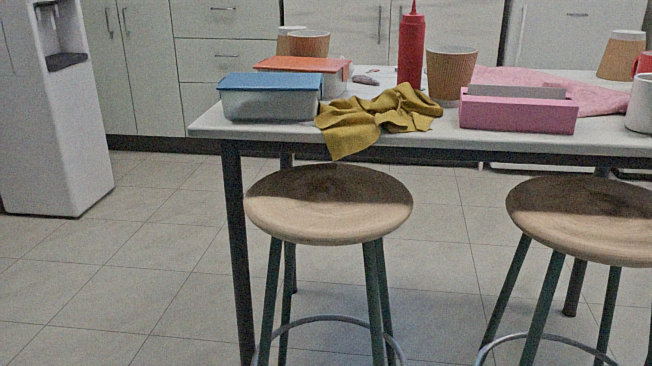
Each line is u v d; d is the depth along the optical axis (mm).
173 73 2639
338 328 1552
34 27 1857
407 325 1563
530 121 899
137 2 2516
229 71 2595
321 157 2793
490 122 913
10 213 2240
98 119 2276
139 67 2651
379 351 957
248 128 931
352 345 1485
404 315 1606
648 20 2310
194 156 2855
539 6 2254
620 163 910
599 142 857
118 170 2676
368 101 997
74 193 2135
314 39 1195
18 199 2169
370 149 963
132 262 1884
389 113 945
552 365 1411
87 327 1559
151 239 2034
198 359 1436
